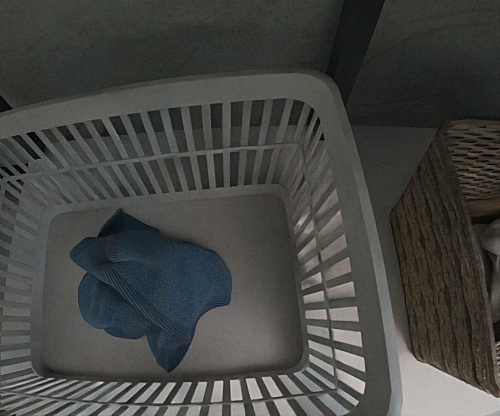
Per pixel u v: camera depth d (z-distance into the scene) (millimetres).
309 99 364
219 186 593
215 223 563
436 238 386
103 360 477
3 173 440
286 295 518
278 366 477
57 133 387
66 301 511
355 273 292
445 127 347
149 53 489
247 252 545
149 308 431
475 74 525
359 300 283
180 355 480
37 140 600
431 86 573
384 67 533
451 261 348
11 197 832
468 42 451
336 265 539
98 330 495
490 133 379
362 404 249
